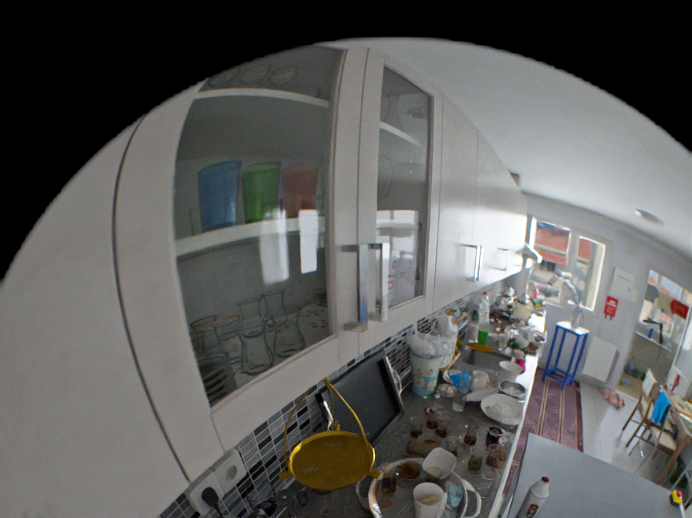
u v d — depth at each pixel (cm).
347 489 106.4
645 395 249.6
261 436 80.6
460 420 138.2
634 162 44.5
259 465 83.8
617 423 312.7
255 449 80.1
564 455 150.1
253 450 79.5
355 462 85.3
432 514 91.4
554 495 129.3
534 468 142.0
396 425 133.8
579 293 286.8
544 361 408.3
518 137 82.3
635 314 284.8
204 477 61.7
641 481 136.8
